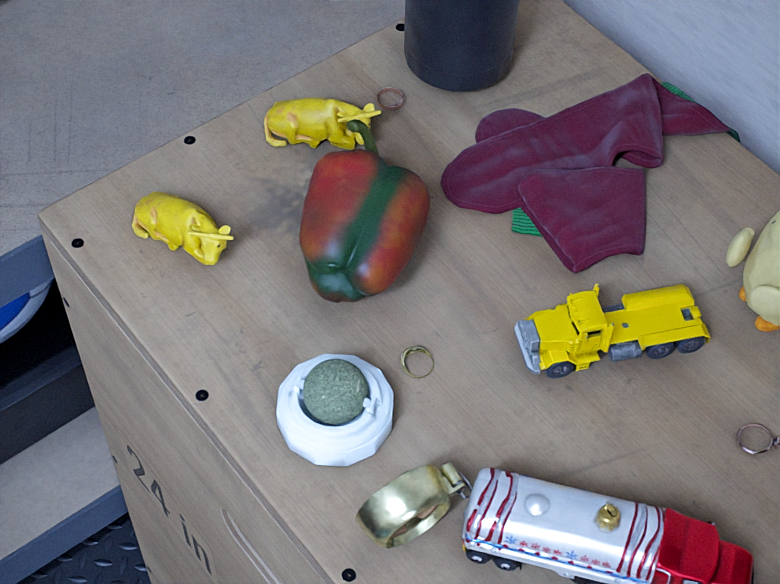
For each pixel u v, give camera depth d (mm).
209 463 835
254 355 818
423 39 910
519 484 719
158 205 852
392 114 936
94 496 1296
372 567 737
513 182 890
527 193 872
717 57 976
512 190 886
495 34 901
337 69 961
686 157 914
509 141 914
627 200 875
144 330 828
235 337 825
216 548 959
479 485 719
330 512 756
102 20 1133
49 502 1292
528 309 839
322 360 787
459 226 878
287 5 1145
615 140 891
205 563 1025
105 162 1040
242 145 918
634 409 797
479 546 720
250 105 940
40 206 1014
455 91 935
